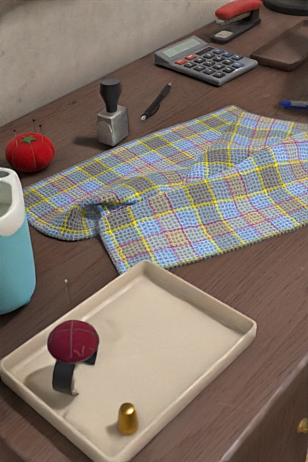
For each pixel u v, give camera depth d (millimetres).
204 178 794
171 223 746
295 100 1022
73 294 677
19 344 623
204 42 1184
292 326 632
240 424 544
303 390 721
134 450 514
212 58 1133
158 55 1132
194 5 1255
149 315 645
